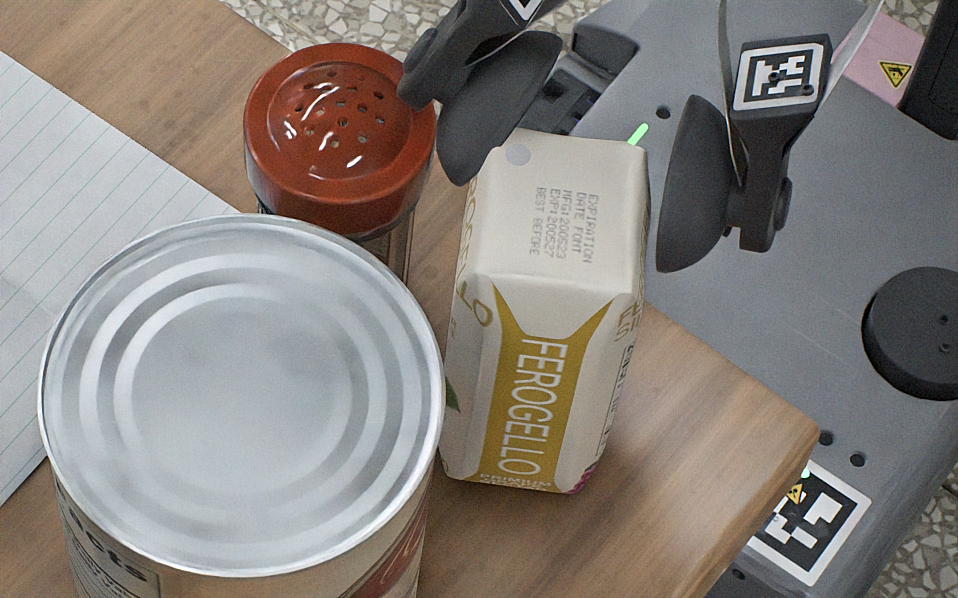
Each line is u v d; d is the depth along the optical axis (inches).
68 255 24.58
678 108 52.66
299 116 21.57
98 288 19.44
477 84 20.63
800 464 23.85
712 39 53.51
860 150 52.20
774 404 23.88
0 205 24.85
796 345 50.00
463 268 20.37
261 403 18.99
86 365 19.13
